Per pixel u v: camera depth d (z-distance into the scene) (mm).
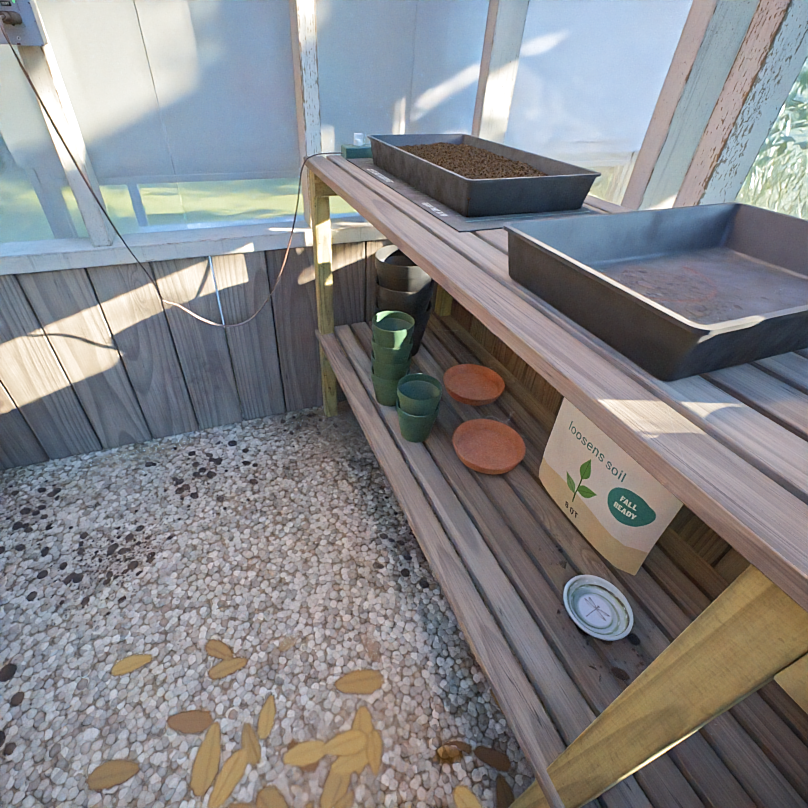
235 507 1166
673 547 745
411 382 919
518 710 548
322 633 918
